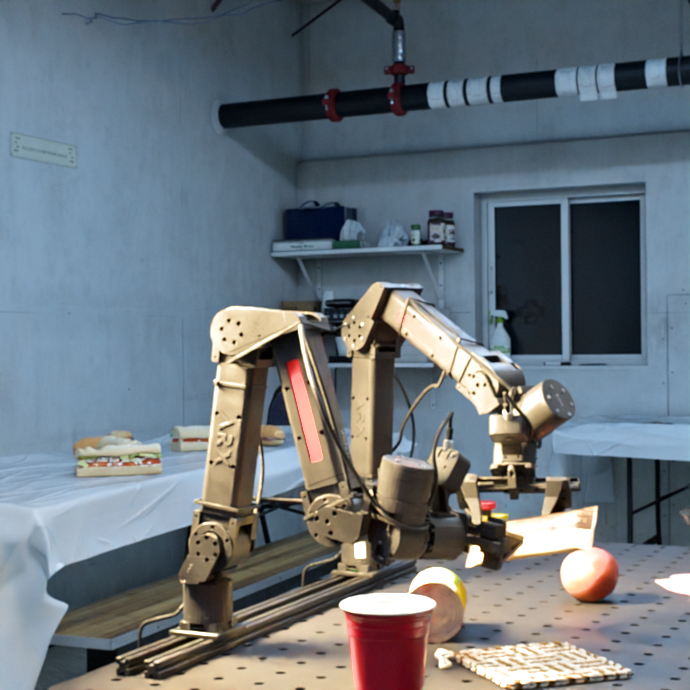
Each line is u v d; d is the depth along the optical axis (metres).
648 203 5.909
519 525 1.653
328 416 1.522
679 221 5.849
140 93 5.414
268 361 1.581
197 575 1.568
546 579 2.048
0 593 2.795
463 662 1.503
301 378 1.528
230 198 6.076
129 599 3.343
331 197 6.607
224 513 1.568
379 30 6.564
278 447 4.413
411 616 1.248
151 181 5.482
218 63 5.989
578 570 1.839
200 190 5.836
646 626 1.703
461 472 1.530
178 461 3.921
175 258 5.644
